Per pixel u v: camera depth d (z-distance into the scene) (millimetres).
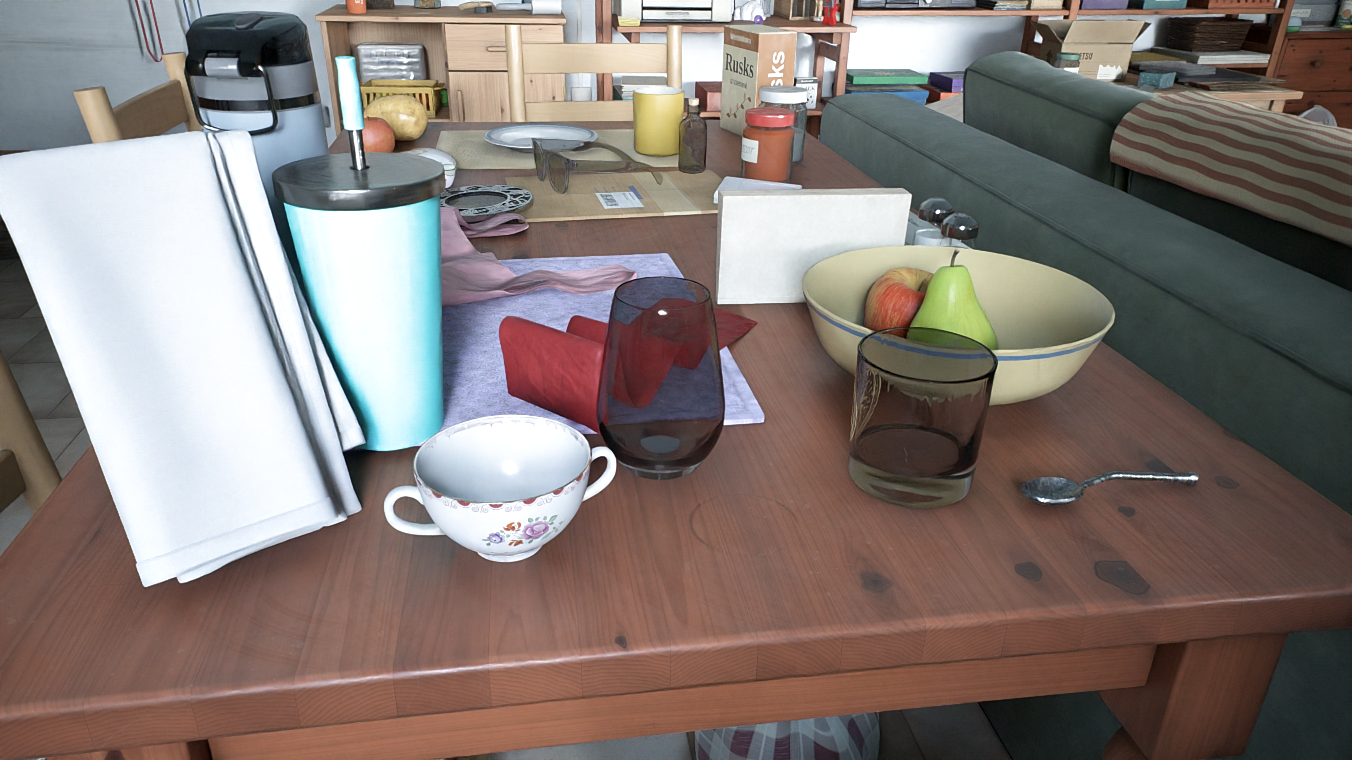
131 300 502
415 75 3482
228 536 502
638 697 572
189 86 624
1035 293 790
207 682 449
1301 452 722
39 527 559
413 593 509
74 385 483
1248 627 532
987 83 1592
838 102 1775
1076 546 560
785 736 1164
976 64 1639
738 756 1174
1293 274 867
